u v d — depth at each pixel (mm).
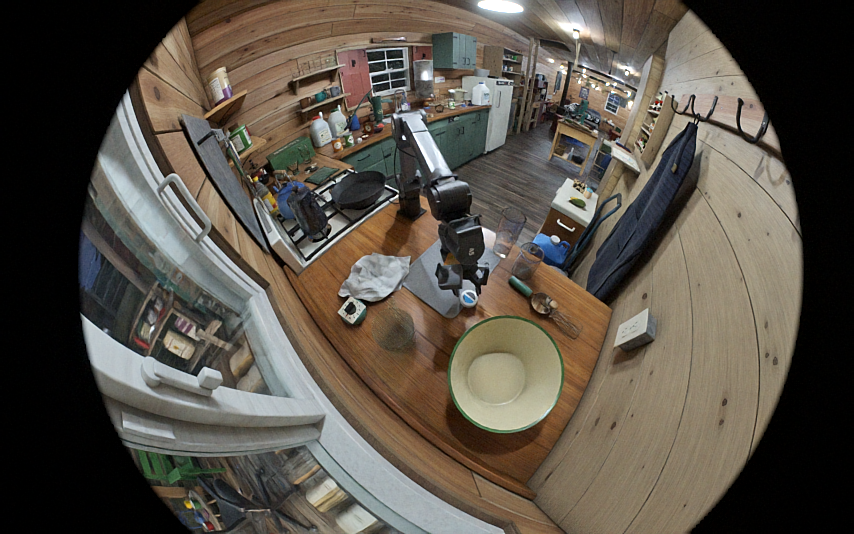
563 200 1377
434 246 702
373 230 759
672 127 349
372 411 277
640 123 789
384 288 610
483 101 2061
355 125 1530
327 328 461
